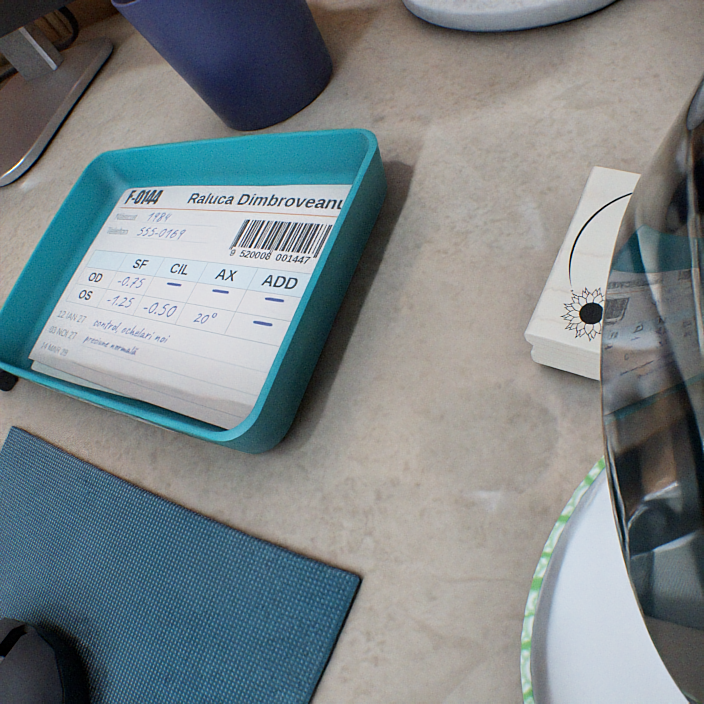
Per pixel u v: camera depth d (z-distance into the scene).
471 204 0.230
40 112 0.434
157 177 0.307
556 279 0.175
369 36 0.316
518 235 0.215
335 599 0.173
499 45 0.272
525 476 0.173
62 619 0.205
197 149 0.277
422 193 0.242
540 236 0.211
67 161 0.388
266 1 0.251
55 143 0.414
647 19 0.245
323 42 0.301
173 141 0.338
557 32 0.262
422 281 0.221
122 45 0.463
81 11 0.541
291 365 0.199
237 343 0.234
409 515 0.181
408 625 0.164
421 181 0.246
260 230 0.260
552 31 0.264
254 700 0.165
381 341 0.216
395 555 0.176
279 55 0.273
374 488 0.190
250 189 0.277
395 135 0.266
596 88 0.235
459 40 0.285
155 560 0.203
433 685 0.152
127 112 0.385
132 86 0.405
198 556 0.198
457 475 0.181
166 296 0.264
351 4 0.343
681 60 0.225
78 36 0.539
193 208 0.288
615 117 0.224
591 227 0.179
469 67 0.271
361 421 0.203
